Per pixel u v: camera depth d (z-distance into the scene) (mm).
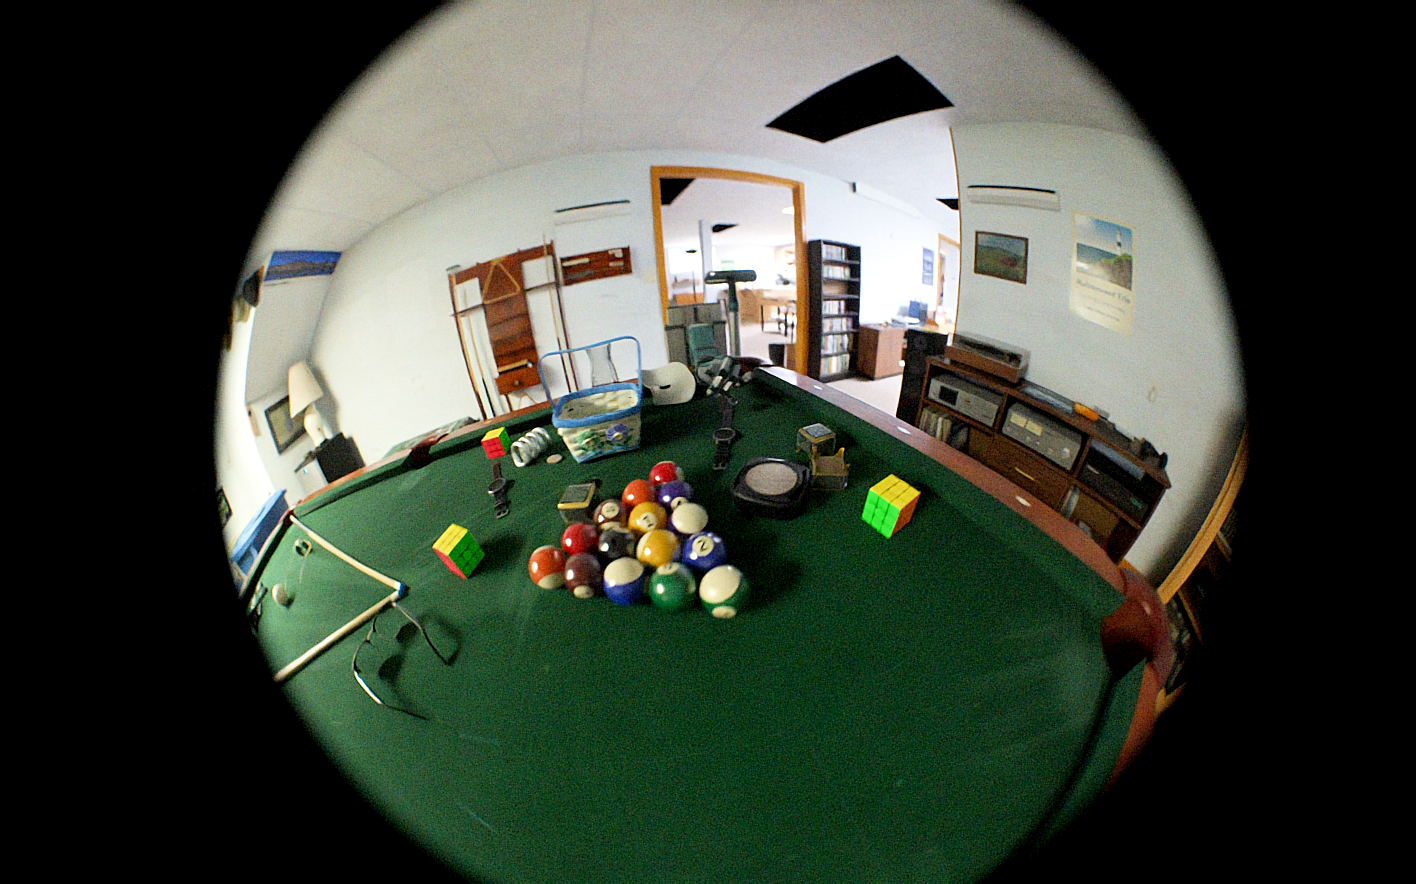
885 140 1271
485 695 160
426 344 1393
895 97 726
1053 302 828
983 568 278
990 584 254
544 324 1857
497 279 1519
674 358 1254
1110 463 585
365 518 347
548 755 126
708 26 371
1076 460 749
